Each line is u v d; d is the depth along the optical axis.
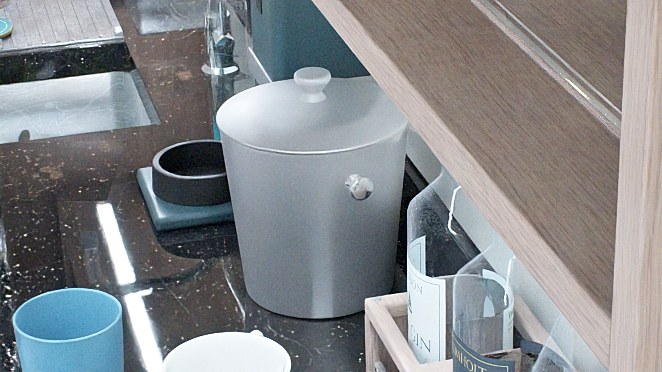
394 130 1.452
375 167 1.449
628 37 0.455
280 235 1.469
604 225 0.556
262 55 1.697
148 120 2.077
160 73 2.086
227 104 1.514
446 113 0.649
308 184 1.435
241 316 1.518
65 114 2.217
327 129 1.438
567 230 0.554
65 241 1.667
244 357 1.233
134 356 1.459
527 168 0.600
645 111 0.451
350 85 1.525
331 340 1.474
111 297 1.319
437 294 1.254
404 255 1.617
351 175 1.437
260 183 1.451
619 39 0.718
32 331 1.326
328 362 1.440
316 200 1.443
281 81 1.554
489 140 0.623
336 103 1.479
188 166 1.778
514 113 0.646
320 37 1.642
